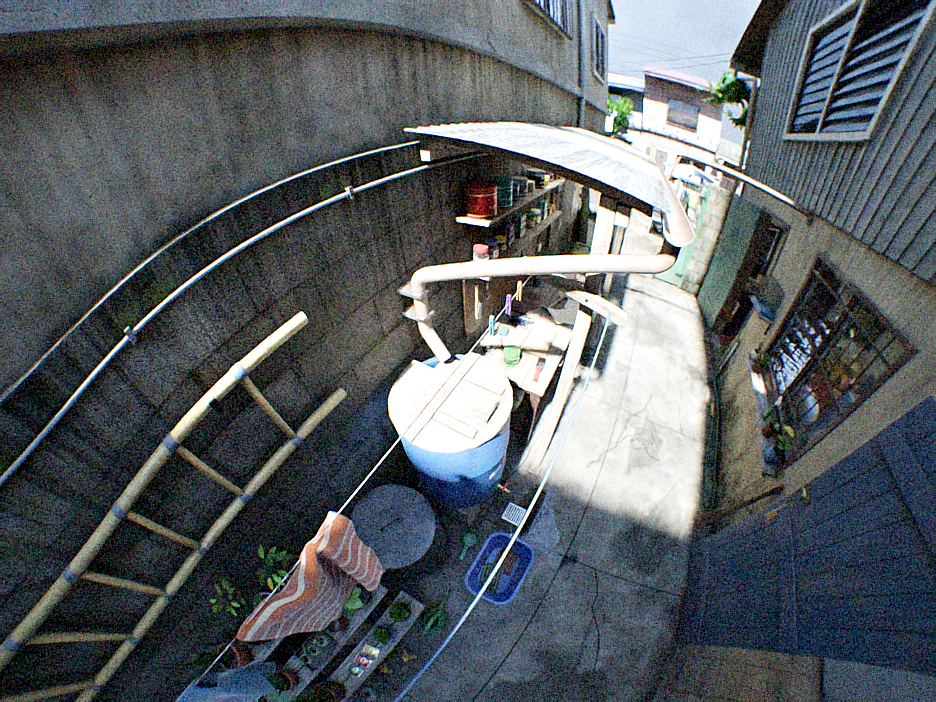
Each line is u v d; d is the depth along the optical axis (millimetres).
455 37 774
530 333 2141
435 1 613
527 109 1723
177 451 481
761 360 1667
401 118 931
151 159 290
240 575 757
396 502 1375
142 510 388
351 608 917
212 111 360
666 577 1431
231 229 512
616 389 2741
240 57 314
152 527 386
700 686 667
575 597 1483
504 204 1372
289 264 709
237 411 693
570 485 2108
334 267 858
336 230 804
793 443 1084
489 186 1201
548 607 1460
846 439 550
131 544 331
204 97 315
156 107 224
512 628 1375
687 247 3577
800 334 1397
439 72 927
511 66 1302
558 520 1918
